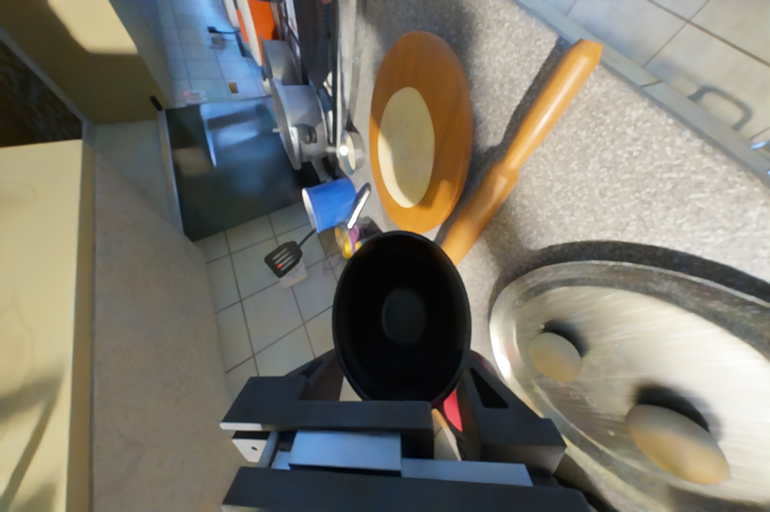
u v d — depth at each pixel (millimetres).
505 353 272
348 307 125
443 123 220
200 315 451
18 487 161
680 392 150
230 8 877
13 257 221
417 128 254
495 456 75
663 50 528
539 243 205
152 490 229
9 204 242
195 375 366
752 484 134
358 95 422
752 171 110
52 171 270
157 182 633
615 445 199
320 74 509
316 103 578
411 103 250
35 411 180
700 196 120
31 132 464
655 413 153
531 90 174
